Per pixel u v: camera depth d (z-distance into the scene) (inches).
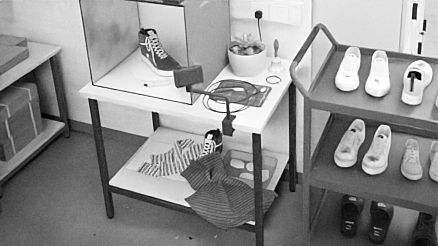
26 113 123.56
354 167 90.09
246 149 113.61
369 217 98.88
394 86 85.90
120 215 109.35
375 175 88.05
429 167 89.27
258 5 101.94
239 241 101.77
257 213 92.53
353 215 98.23
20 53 119.76
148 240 102.97
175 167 108.98
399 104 81.11
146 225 106.53
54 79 128.57
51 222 108.40
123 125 130.05
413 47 124.54
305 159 85.55
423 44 173.11
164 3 86.05
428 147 94.09
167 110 90.55
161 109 91.00
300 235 102.46
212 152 107.42
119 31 104.99
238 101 91.35
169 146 115.67
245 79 98.64
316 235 95.51
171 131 120.74
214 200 99.38
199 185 103.36
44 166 124.79
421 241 90.44
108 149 129.65
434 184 85.51
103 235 104.62
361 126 97.50
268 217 107.07
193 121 120.90
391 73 89.71
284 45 104.90
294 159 110.31
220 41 99.68
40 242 103.69
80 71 129.29
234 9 104.78
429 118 77.46
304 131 83.74
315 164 91.23
